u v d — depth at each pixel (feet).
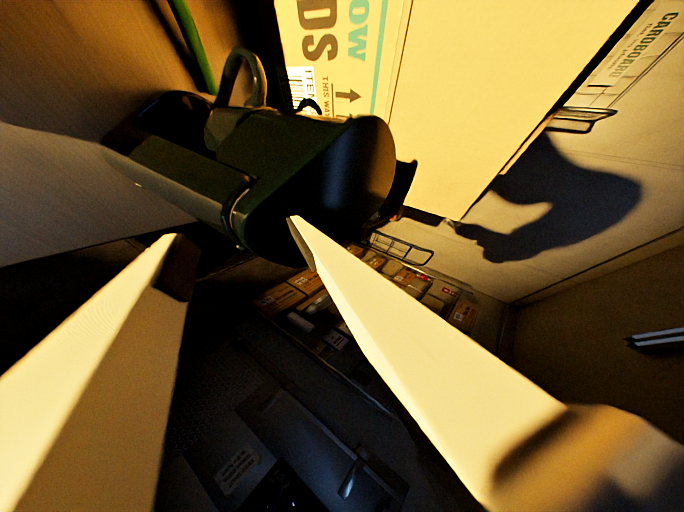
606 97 3.734
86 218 0.663
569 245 5.644
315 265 0.191
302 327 5.064
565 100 0.814
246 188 0.340
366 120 0.331
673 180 3.933
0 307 2.399
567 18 0.328
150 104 0.564
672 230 4.376
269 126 0.391
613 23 0.311
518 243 6.390
